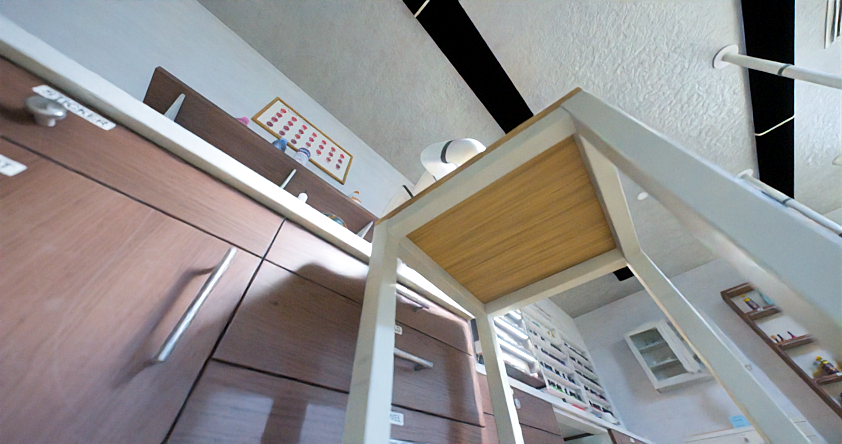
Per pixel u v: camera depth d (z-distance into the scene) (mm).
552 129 405
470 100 1906
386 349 367
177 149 436
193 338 330
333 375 433
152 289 327
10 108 321
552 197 535
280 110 1495
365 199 1651
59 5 914
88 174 342
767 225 186
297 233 534
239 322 376
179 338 293
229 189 476
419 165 2221
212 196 446
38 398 233
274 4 1514
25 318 250
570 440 1731
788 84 1889
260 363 368
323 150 1592
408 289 699
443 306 779
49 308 263
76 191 325
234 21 1554
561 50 1733
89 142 361
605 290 3569
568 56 1757
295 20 1565
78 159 343
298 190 1188
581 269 660
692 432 2676
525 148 423
